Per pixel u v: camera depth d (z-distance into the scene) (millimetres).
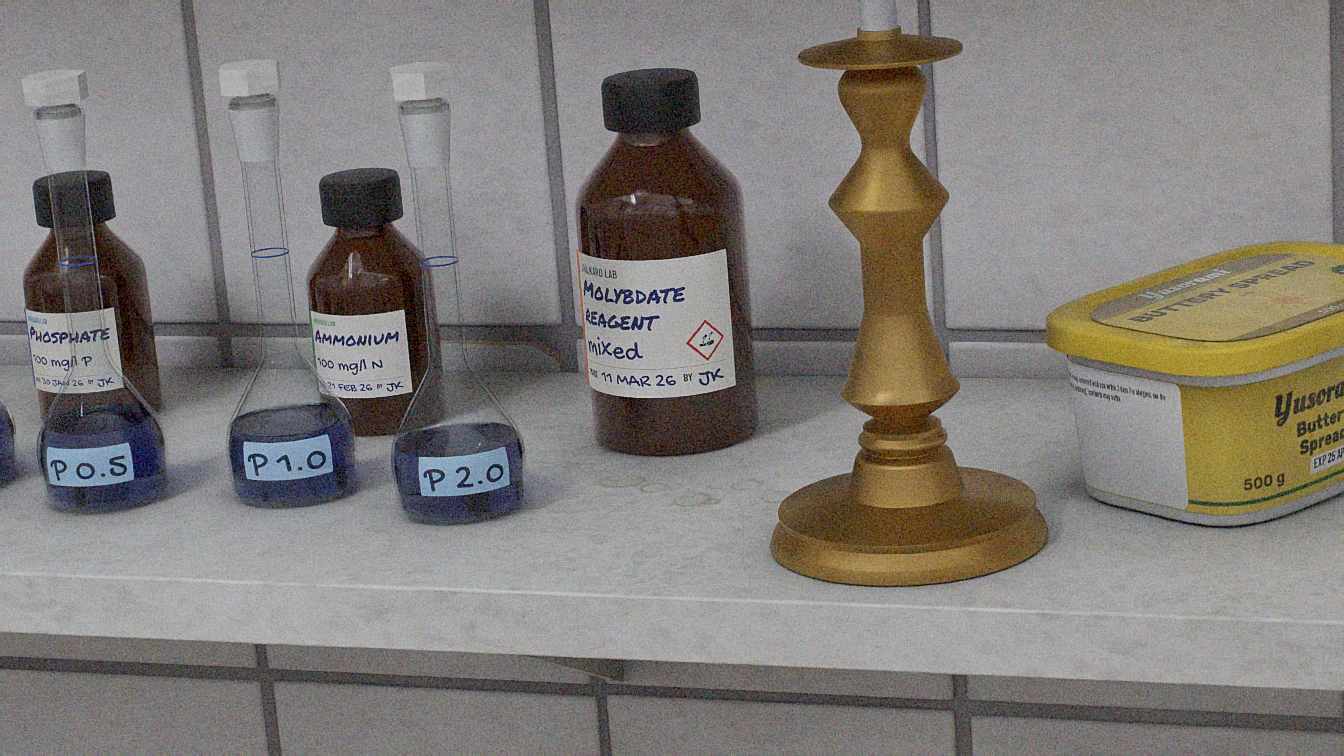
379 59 1214
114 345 1186
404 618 990
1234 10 1106
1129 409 988
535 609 974
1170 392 973
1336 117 1107
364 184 1139
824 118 1164
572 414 1164
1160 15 1115
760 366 1199
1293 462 982
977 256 1161
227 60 1234
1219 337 971
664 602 960
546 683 1269
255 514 1073
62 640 1335
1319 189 1114
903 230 952
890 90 941
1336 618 897
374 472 1110
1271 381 967
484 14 1195
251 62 1059
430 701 1286
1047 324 1002
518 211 1213
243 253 1256
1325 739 1171
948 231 1161
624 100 1083
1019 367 1167
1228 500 976
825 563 961
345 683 1298
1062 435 1091
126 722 1336
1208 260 1063
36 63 1260
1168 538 976
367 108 1221
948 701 1216
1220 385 963
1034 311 1160
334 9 1214
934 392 965
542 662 1265
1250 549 961
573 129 1196
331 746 1307
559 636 974
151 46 1242
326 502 1080
